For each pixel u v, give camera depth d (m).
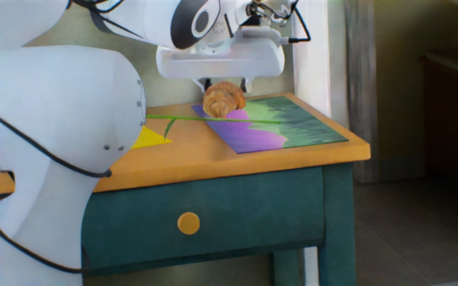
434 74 3.863
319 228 1.535
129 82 0.949
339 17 3.961
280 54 1.700
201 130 1.647
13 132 0.932
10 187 1.415
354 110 4.015
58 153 0.936
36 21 1.024
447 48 3.914
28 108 0.927
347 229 1.553
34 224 0.954
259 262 1.950
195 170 1.463
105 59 0.948
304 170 1.510
